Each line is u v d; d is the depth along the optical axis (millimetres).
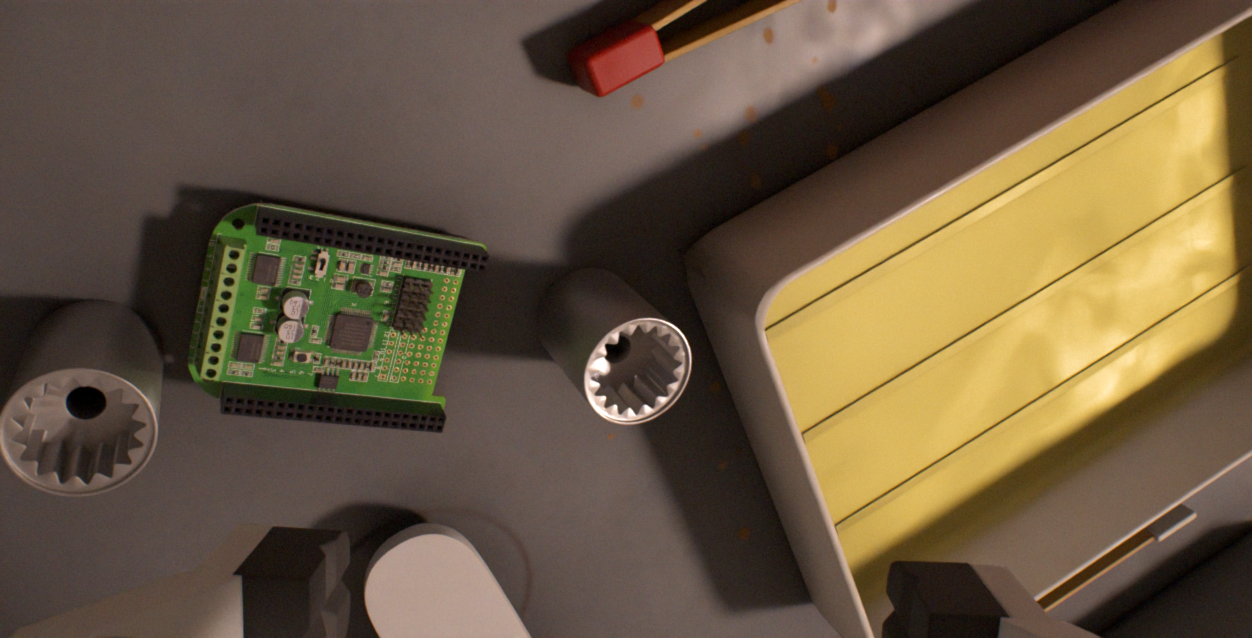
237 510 276
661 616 348
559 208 278
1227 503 451
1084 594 436
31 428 216
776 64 287
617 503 324
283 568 119
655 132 281
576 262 286
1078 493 373
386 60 247
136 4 223
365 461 285
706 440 328
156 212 240
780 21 283
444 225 268
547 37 260
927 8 299
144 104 231
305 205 253
